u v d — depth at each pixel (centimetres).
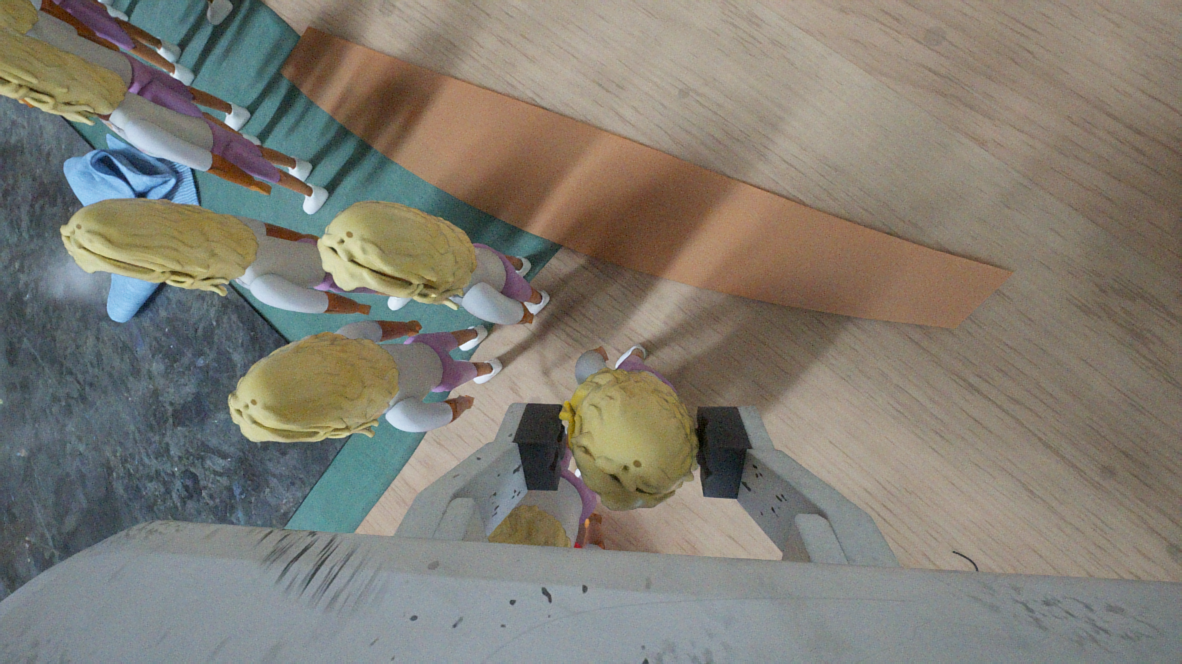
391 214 9.2
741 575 5.4
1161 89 16.1
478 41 22.1
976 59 17.4
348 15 23.8
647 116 20.4
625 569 5.6
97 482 29.2
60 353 29.6
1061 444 17.3
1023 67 17.1
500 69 21.9
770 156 19.3
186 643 5.1
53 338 29.7
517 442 9.2
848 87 18.5
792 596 5.1
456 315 22.9
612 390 9.0
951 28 17.6
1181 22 15.9
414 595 5.4
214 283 12.7
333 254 8.7
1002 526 17.8
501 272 15.1
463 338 19.9
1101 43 16.5
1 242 30.5
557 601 5.2
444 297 10.9
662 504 21.0
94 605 5.6
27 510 31.0
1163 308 16.4
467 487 8.1
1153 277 16.4
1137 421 16.7
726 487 9.2
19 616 5.5
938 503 18.3
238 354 26.1
